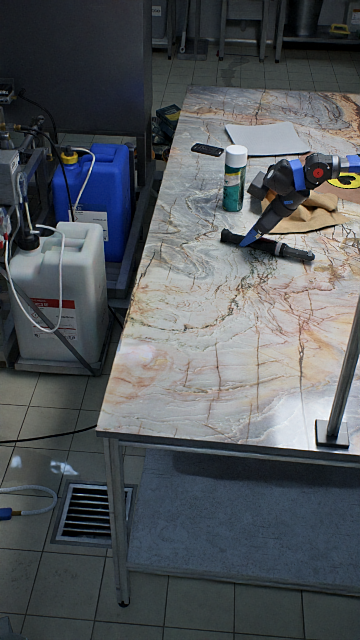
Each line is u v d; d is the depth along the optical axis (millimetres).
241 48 5416
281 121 2428
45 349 2284
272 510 1669
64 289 2111
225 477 1747
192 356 1409
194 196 1966
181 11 5363
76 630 1648
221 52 5110
